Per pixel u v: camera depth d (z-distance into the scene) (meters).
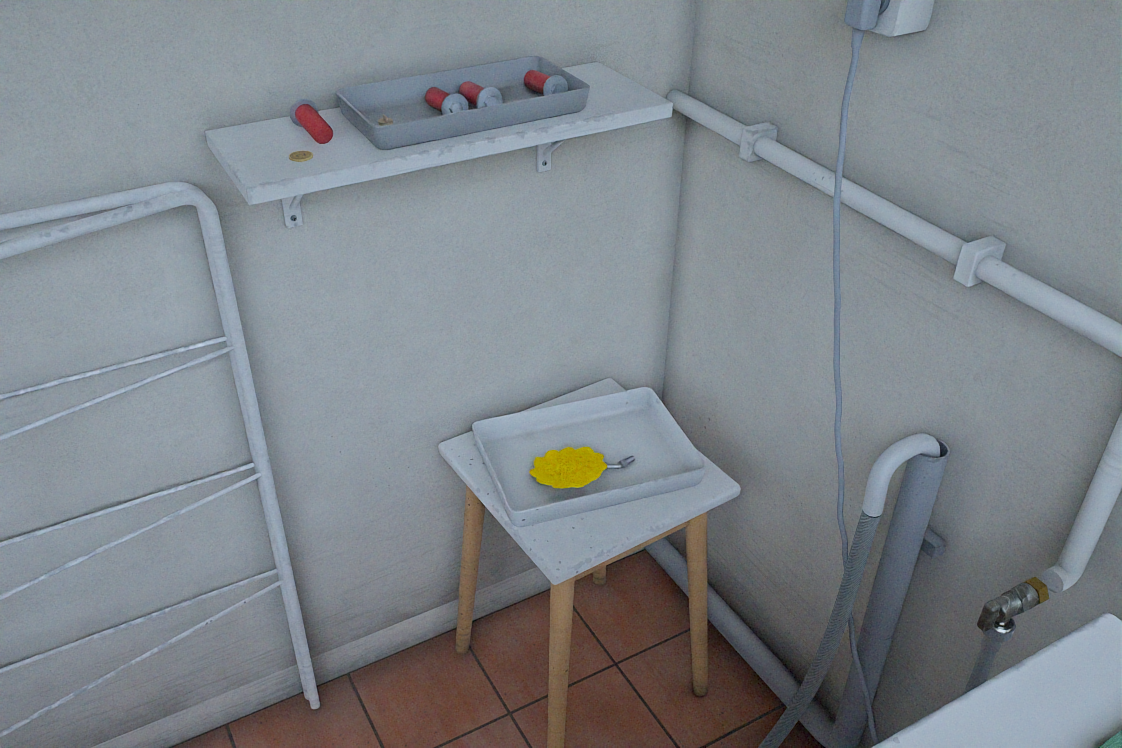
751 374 1.436
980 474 1.104
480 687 1.628
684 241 1.492
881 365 1.194
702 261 1.465
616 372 1.598
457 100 1.082
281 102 1.106
